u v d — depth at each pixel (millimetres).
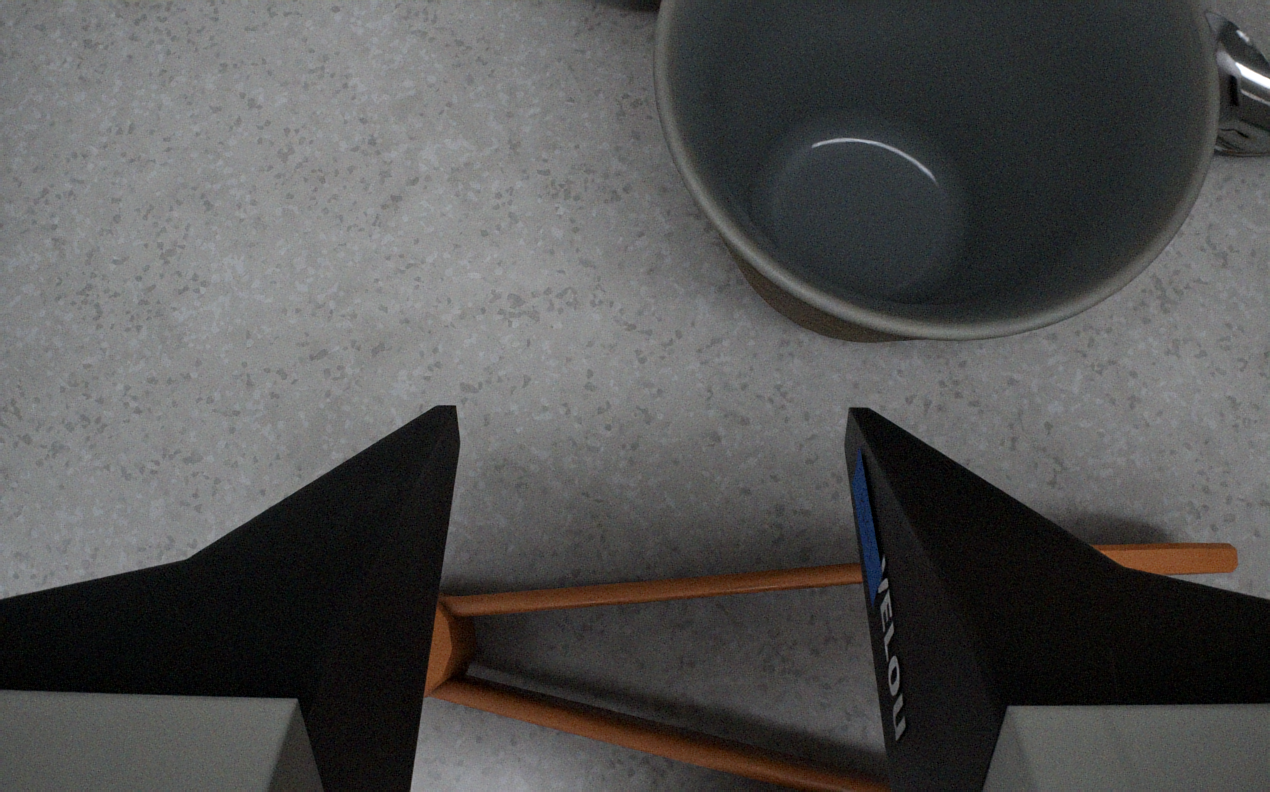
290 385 237
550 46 252
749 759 196
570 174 245
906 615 101
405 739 105
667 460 232
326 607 86
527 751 220
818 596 225
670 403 234
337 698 82
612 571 227
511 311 239
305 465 233
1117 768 68
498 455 233
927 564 93
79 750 69
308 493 107
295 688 77
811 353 236
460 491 231
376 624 94
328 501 105
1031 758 69
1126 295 237
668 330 237
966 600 87
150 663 79
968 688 81
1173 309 236
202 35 254
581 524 229
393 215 244
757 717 221
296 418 235
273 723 72
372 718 93
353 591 88
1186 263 238
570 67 251
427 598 116
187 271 242
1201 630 82
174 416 236
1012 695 76
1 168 248
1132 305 237
